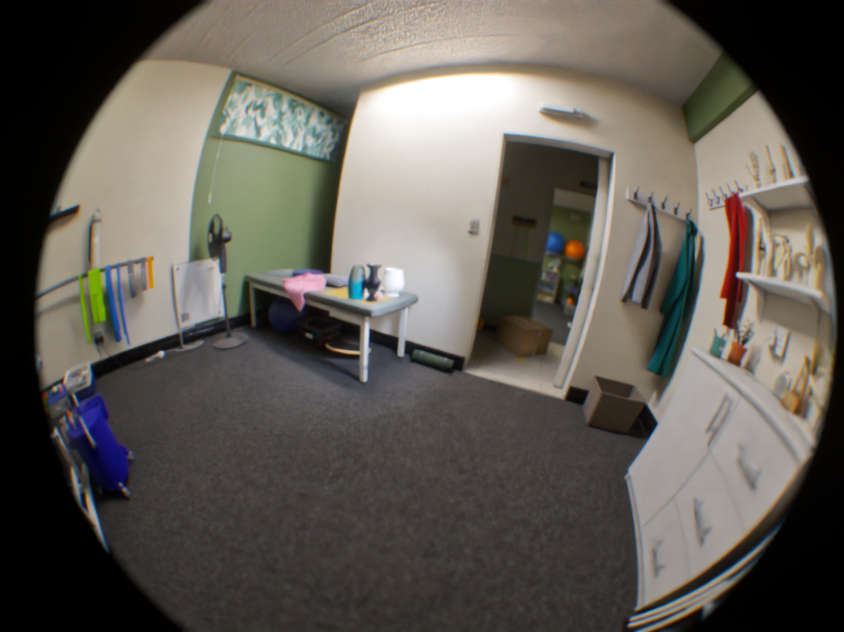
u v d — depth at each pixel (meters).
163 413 0.810
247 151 1.611
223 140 1.300
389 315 2.298
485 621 0.362
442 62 1.378
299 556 0.512
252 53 0.744
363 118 1.893
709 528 0.202
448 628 0.339
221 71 0.747
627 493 0.862
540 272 2.906
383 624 0.333
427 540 0.705
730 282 0.656
